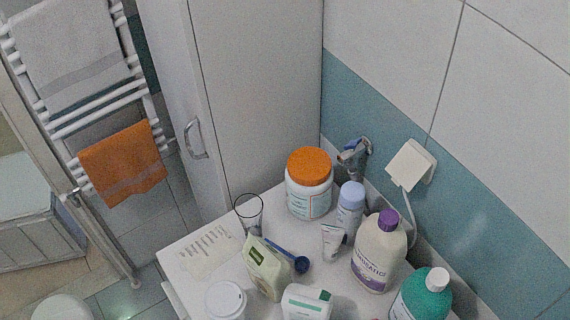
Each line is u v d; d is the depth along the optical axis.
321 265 1.063
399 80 0.842
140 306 1.865
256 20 0.863
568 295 0.663
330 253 1.027
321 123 1.227
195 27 0.791
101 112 1.217
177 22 0.792
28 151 1.225
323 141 1.270
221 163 1.099
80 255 2.019
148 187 1.501
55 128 1.170
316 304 0.853
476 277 0.905
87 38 1.032
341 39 0.946
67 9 0.949
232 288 0.900
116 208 1.637
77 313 1.390
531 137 0.615
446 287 0.769
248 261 0.925
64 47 1.005
